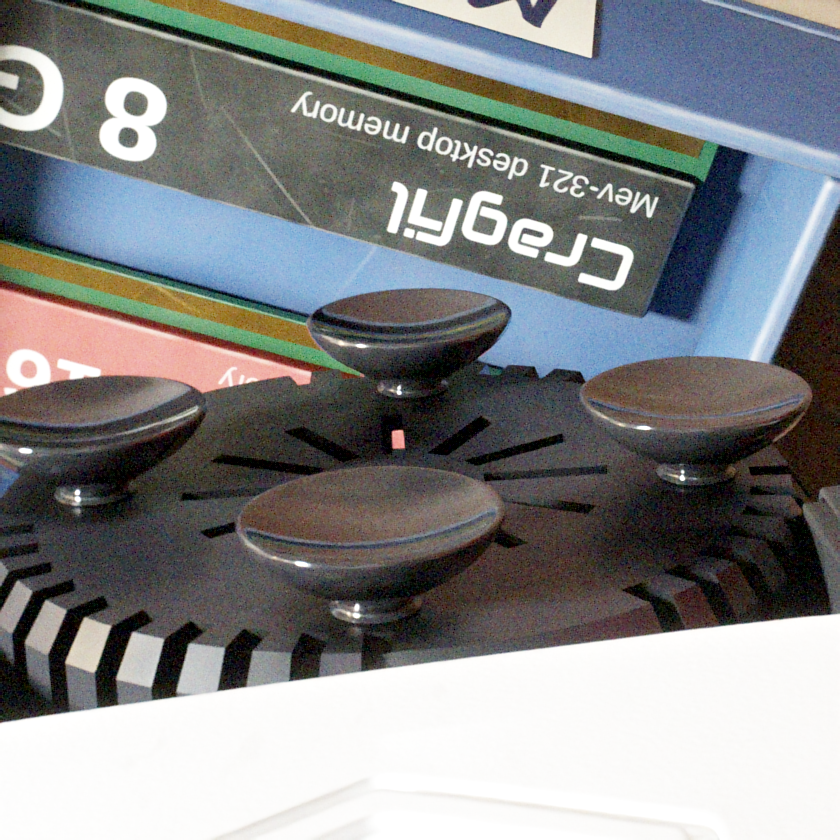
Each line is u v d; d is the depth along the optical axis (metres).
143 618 0.194
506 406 0.247
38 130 0.337
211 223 0.353
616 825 0.122
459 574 0.200
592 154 0.335
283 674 0.184
